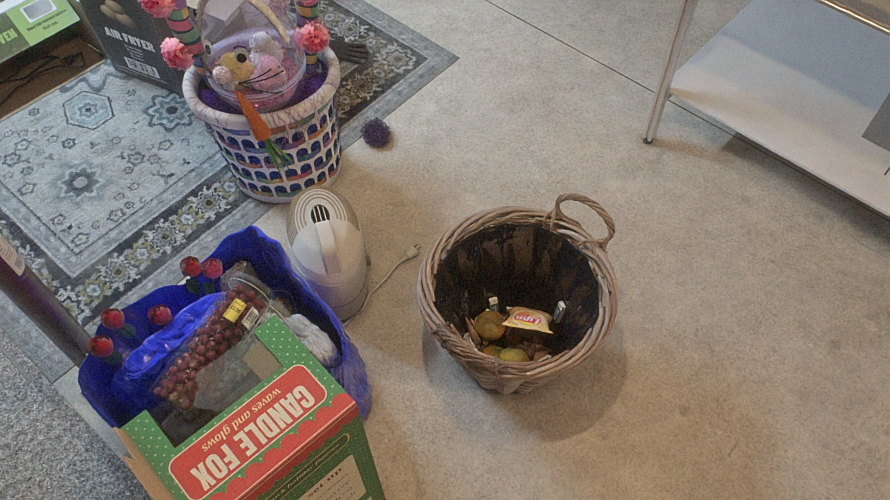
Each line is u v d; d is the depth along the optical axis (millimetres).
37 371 2066
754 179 2404
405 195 2388
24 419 1994
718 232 2293
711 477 1886
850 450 1918
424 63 2716
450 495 1870
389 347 2096
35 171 2463
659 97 2325
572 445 1936
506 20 2837
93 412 2002
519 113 2575
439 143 2506
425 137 2521
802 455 1913
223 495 1253
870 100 2276
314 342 1708
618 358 2068
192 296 1795
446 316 1898
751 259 2238
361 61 2713
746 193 2373
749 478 1883
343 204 2017
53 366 2078
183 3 1898
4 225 2344
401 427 1968
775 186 2387
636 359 2066
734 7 2859
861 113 2248
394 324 2135
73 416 1993
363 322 2140
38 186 2428
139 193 2407
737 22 2477
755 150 2470
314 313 1952
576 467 1904
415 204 2368
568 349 1731
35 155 2501
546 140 2506
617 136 2512
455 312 1963
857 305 2148
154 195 2402
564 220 1885
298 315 1748
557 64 2704
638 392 2013
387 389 2027
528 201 2368
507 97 2617
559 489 1875
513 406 1996
